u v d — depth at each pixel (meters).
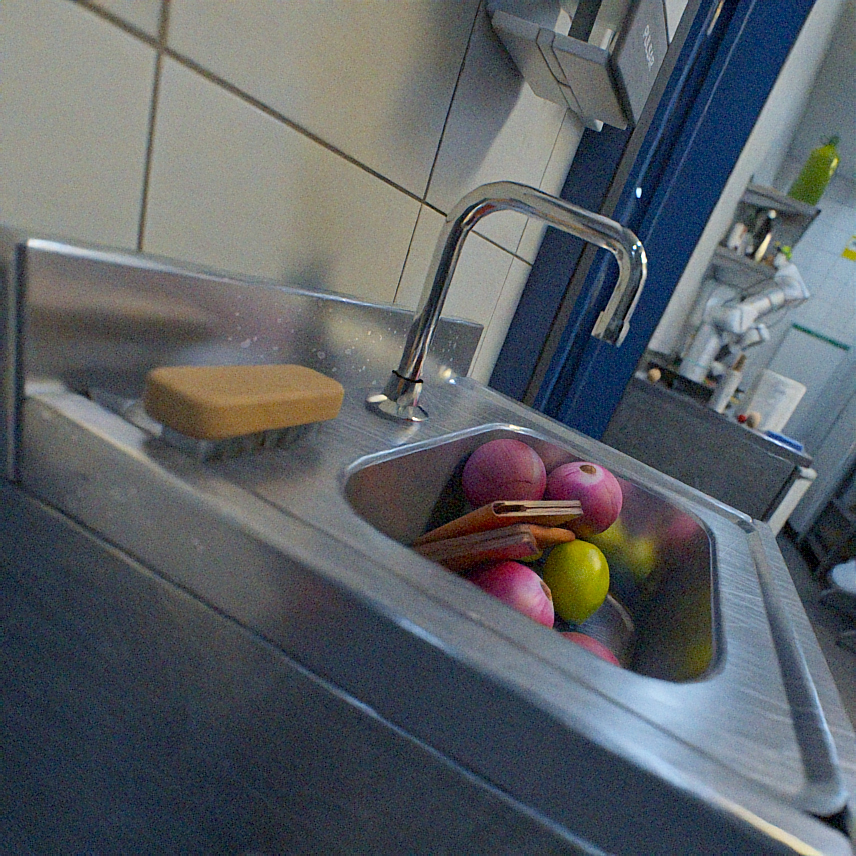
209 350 0.260
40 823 0.279
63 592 0.218
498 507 0.325
